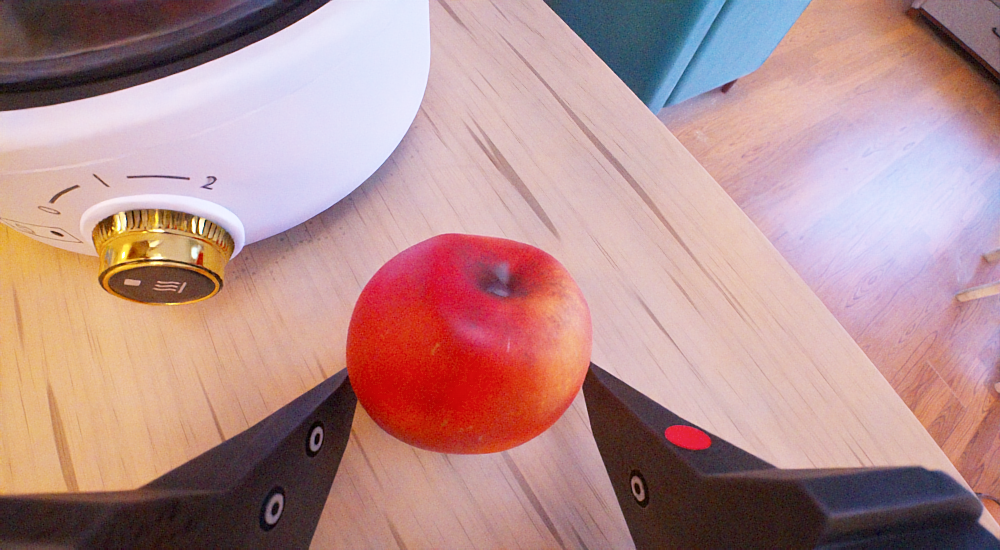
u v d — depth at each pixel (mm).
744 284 175
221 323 139
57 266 138
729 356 161
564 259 168
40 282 135
